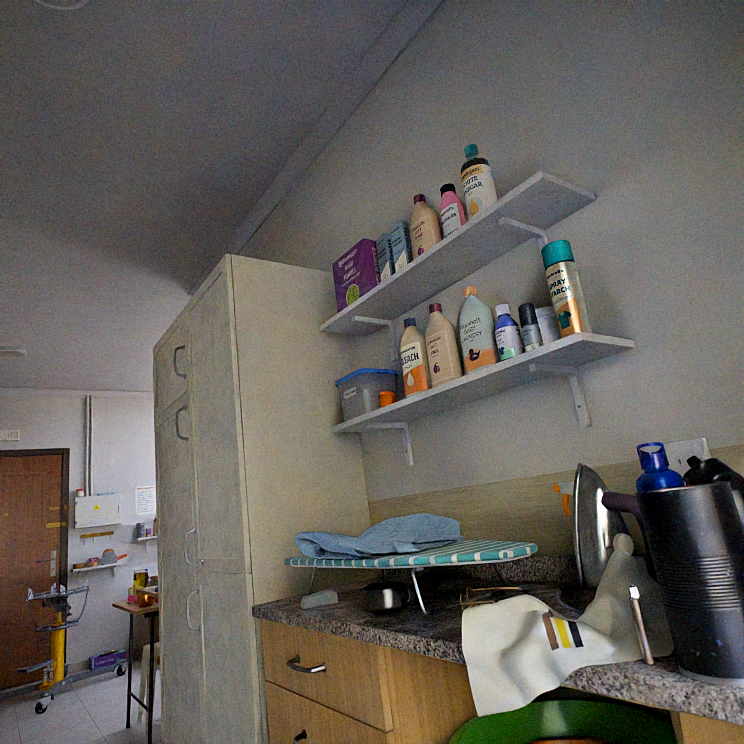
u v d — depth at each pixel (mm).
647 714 989
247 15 1688
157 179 2407
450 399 1414
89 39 1698
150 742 2792
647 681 583
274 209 2636
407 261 1579
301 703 1259
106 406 5629
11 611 4703
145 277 3297
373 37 1826
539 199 1161
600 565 866
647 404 1081
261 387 1752
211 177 2441
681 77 1054
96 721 3415
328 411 1880
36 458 5134
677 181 1052
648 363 1083
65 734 3251
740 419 945
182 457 2158
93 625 5023
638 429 1094
